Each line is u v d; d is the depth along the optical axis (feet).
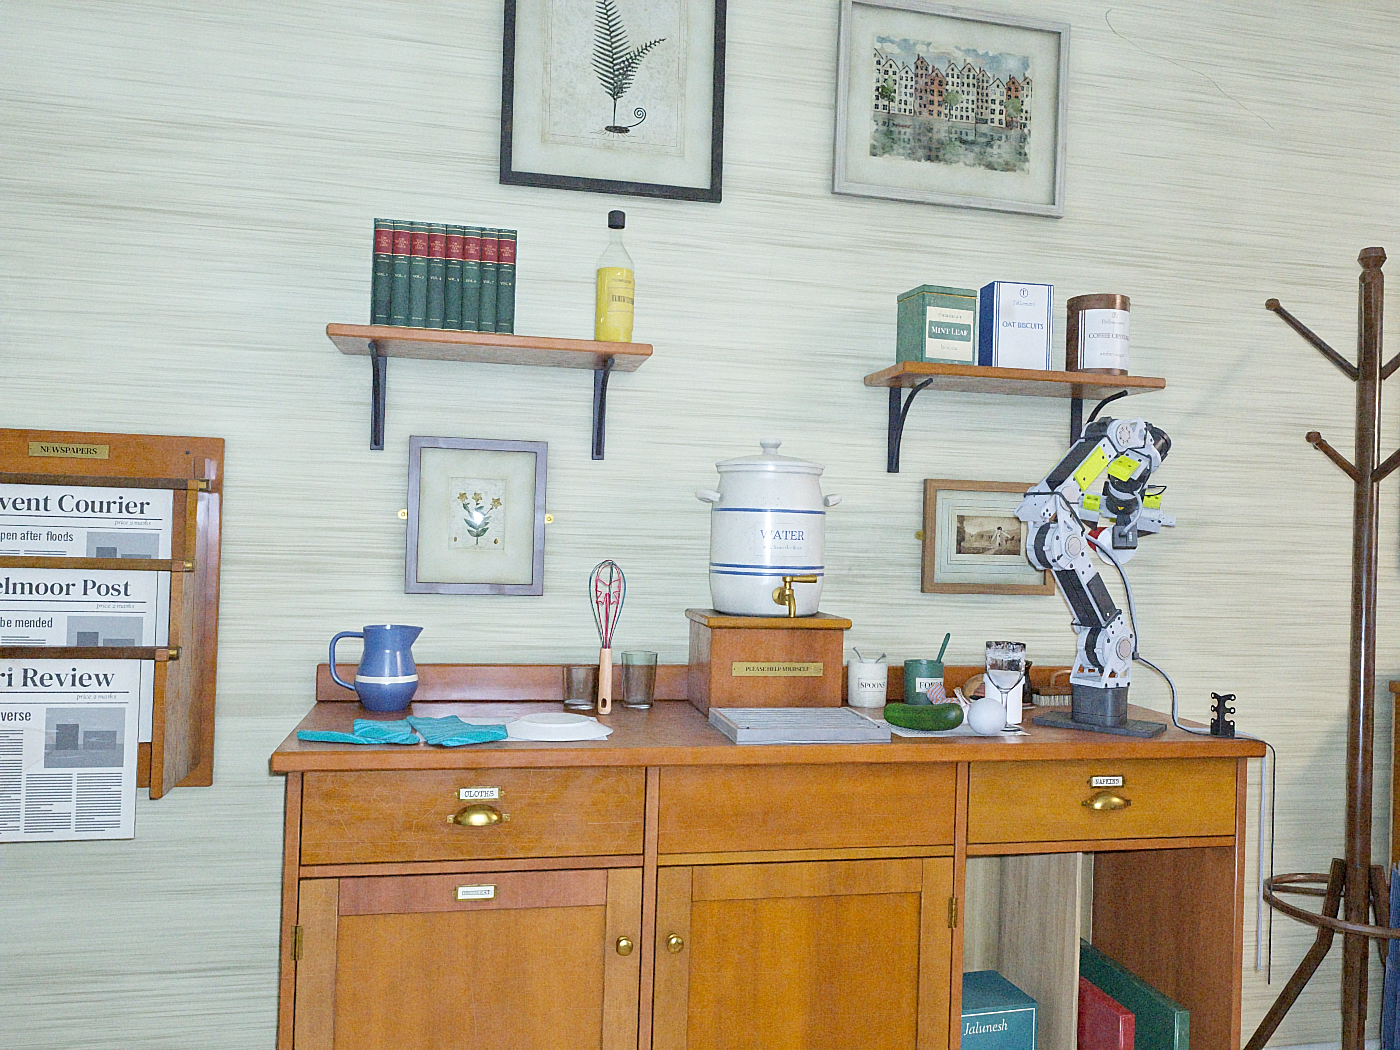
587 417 7.135
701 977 5.694
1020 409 7.775
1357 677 7.084
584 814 5.547
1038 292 7.354
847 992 5.859
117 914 6.535
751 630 6.494
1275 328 8.213
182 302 6.628
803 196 7.448
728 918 5.726
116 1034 6.531
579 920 5.564
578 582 7.117
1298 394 8.251
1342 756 8.316
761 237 7.385
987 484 7.645
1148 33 8.003
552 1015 5.533
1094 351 7.315
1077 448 6.577
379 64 6.874
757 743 5.720
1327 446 7.046
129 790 5.833
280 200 6.747
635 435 7.200
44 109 6.475
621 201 7.188
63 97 6.497
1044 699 7.403
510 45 6.976
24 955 6.430
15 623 5.960
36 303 6.461
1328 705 8.292
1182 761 6.259
